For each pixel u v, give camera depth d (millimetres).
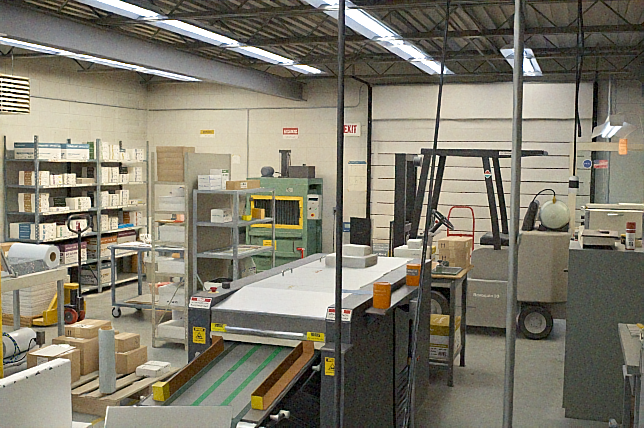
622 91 9628
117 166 11276
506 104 10022
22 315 8045
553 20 7691
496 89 10054
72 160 9468
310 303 3818
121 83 11293
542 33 6501
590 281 5238
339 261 1633
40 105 9607
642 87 9520
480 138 10244
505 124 10122
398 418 4579
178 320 7473
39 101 9586
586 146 8439
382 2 5434
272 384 3252
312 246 10861
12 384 736
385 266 5026
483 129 10225
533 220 7905
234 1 6866
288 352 3628
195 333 3823
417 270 4529
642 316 5136
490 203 7782
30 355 5521
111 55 6595
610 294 5198
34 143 8832
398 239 8293
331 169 11012
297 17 7611
